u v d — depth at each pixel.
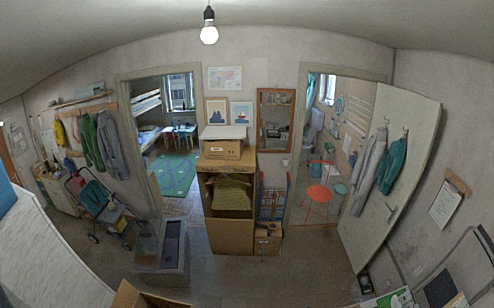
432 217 0.829
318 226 2.389
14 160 1.475
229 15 1.035
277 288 1.620
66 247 0.392
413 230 1.049
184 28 1.308
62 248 0.370
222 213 2.219
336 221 2.434
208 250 2.098
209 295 1.550
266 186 2.019
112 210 1.962
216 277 1.759
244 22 1.254
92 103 1.657
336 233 2.233
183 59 1.459
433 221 0.834
